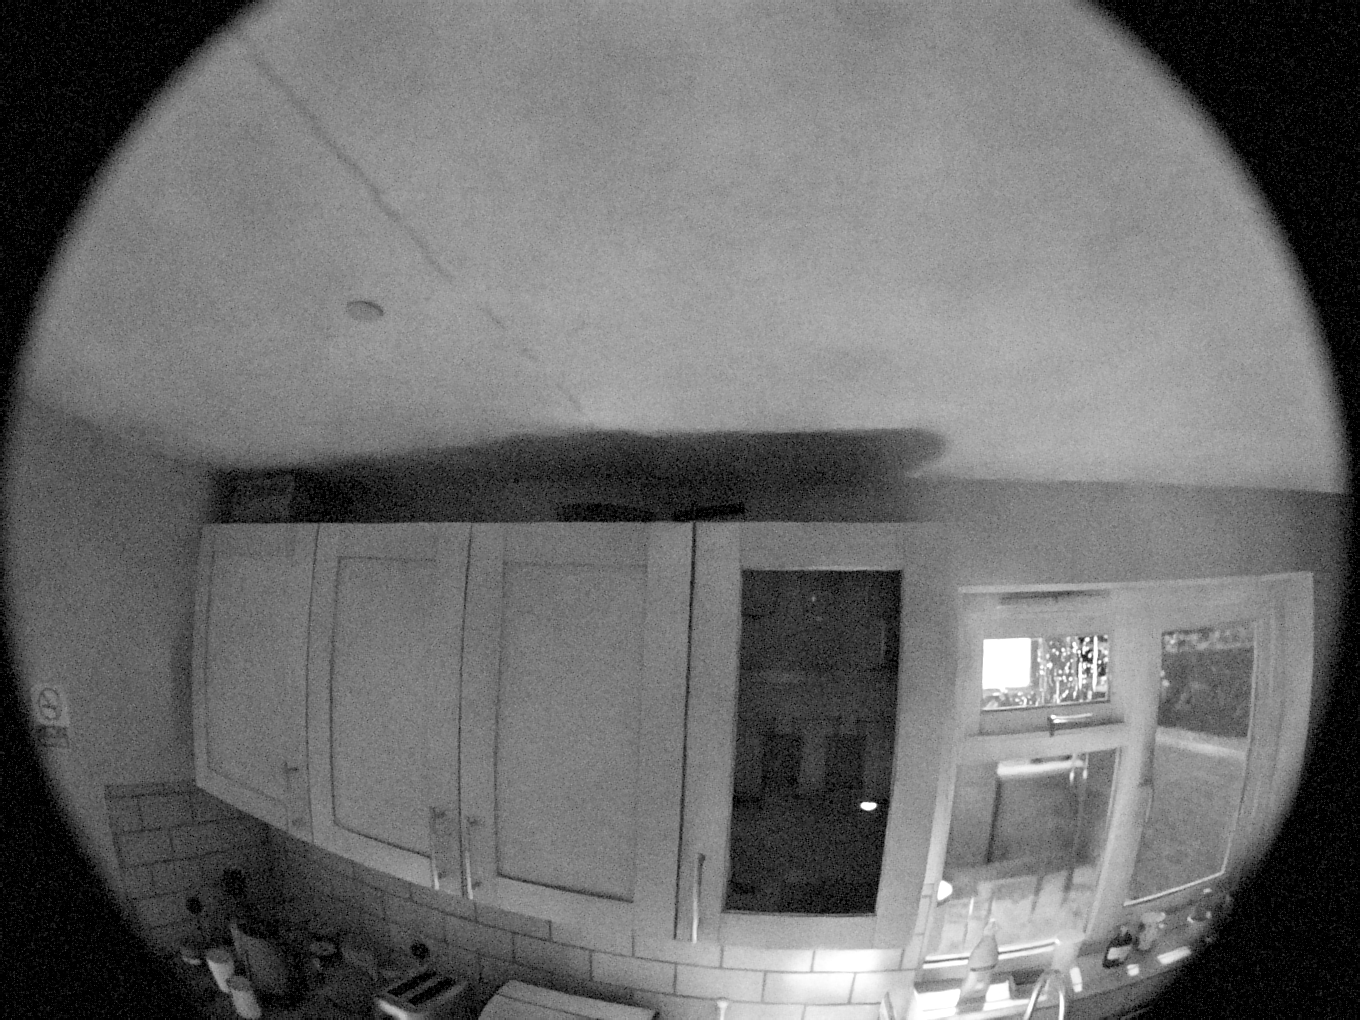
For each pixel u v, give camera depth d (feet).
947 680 3.802
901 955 3.413
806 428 3.332
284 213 1.442
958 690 4.211
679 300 2.112
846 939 2.658
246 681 3.823
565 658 3.321
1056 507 3.837
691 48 1.002
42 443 2.504
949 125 1.123
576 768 3.187
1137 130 0.901
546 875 3.093
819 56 0.989
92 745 2.807
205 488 4.388
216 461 4.216
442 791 3.294
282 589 3.875
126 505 3.457
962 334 2.144
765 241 1.730
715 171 1.426
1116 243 1.373
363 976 3.514
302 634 3.728
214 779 3.733
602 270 1.930
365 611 3.665
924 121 1.131
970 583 3.892
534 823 3.171
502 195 1.521
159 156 0.988
